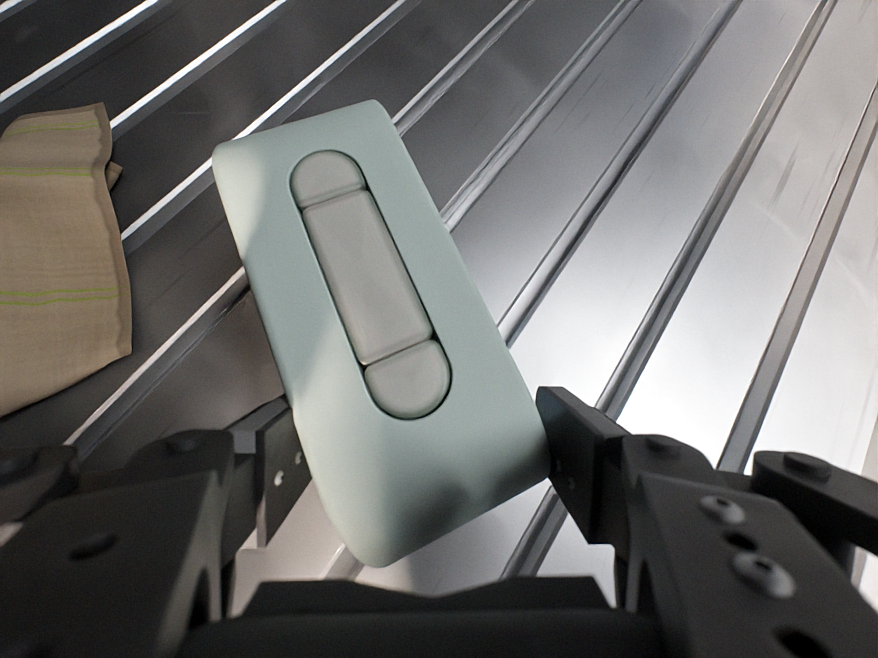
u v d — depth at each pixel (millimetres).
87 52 181
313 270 79
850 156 200
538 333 148
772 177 181
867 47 215
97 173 135
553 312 151
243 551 118
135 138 163
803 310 160
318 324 76
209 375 134
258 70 180
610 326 151
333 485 67
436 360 75
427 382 73
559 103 186
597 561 124
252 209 83
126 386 132
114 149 161
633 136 198
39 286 129
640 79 195
